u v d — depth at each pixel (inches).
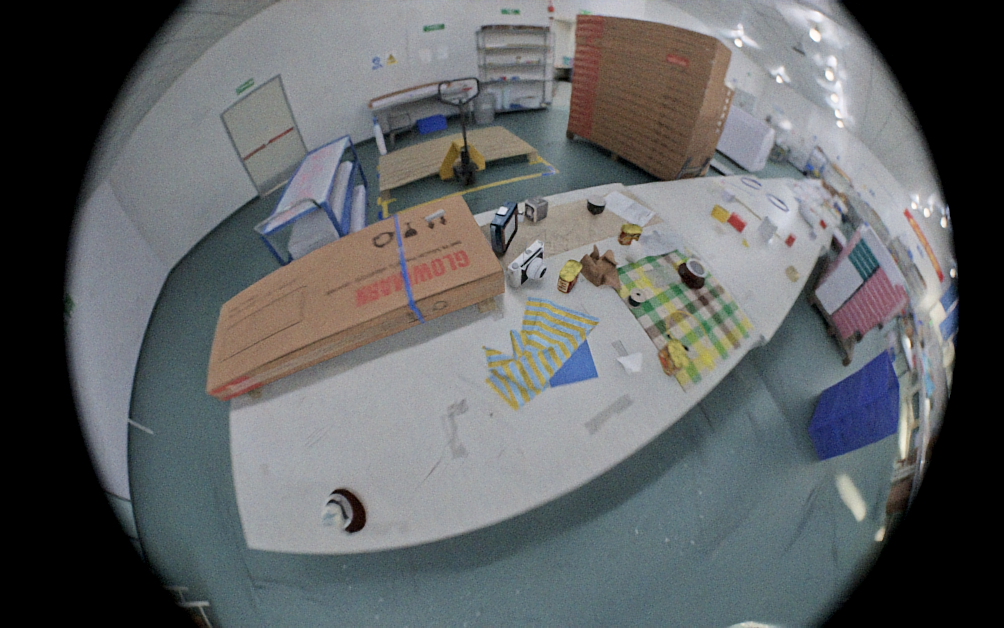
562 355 31.38
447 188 105.56
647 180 111.53
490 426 27.13
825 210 74.49
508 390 29.38
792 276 37.78
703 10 80.48
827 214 71.37
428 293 29.77
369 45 96.69
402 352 32.32
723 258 41.64
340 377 30.05
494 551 36.86
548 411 27.95
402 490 22.58
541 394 29.12
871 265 28.93
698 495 39.11
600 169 115.31
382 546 18.26
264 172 123.75
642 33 59.39
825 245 49.98
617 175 112.42
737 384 53.35
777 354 56.49
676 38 50.22
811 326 60.64
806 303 67.39
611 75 88.11
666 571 29.36
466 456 25.18
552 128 151.52
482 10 102.66
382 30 91.36
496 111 167.97
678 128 79.61
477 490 23.03
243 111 77.59
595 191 52.80
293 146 125.16
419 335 33.74
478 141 125.18
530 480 23.61
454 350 32.48
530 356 31.09
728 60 47.17
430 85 128.93
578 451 25.18
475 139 126.52
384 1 72.49
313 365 30.85
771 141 117.13
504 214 37.82
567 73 302.76
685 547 32.04
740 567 22.92
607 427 26.48
